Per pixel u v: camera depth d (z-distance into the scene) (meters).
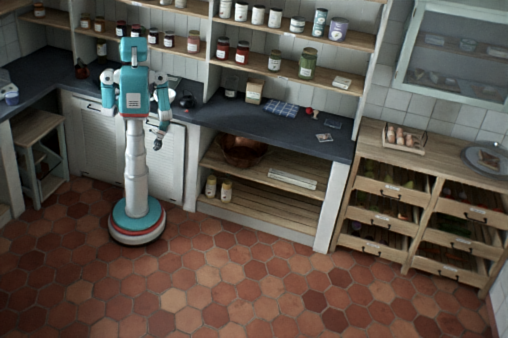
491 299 2.739
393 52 2.765
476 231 2.855
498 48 2.388
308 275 2.863
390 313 2.675
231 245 3.021
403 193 2.661
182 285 2.710
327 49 2.879
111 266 2.782
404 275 2.935
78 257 2.817
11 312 2.455
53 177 3.360
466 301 2.802
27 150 2.878
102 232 3.014
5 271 2.678
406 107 2.893
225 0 2.684
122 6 3.228
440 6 2.269
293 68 2.879
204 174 3.264
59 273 2.701
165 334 2.428
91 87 3.071
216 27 2.864
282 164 3.125
